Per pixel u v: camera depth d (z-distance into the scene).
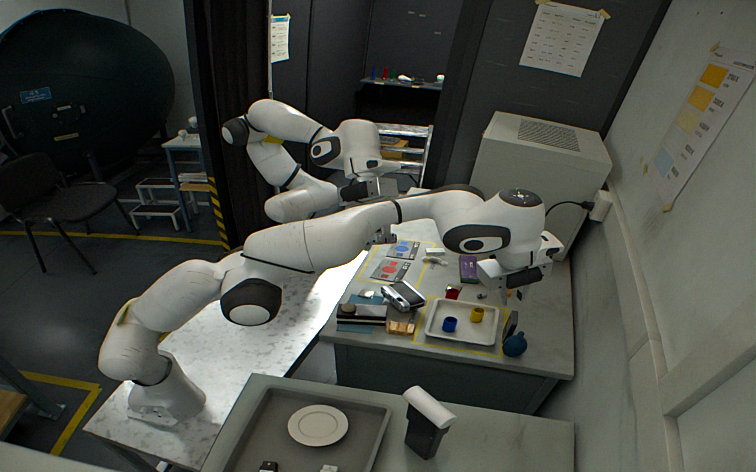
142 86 1.953
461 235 0.695
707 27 0.644
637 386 0.759
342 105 2.665
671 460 0.601
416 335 1.135
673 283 0.751
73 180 2.760
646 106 1.010
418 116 3.083
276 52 1.535
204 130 1.427
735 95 0.562
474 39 1.069
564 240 1.367
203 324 1.281
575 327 1.316
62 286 2.011
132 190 2.718
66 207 1.783
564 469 0.969
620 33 0.989
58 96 1.612
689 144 0.736
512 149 1.070
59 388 1.647
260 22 1.061
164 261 2.251
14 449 0.139
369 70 2.665
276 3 1.263
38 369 1.678
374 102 2.960
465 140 1.487
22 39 1.278
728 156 0.596
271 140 1.074
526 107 1.324
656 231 0.859
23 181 1.620
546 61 1.132
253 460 0.850
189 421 1.078
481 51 1.117
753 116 0.519
